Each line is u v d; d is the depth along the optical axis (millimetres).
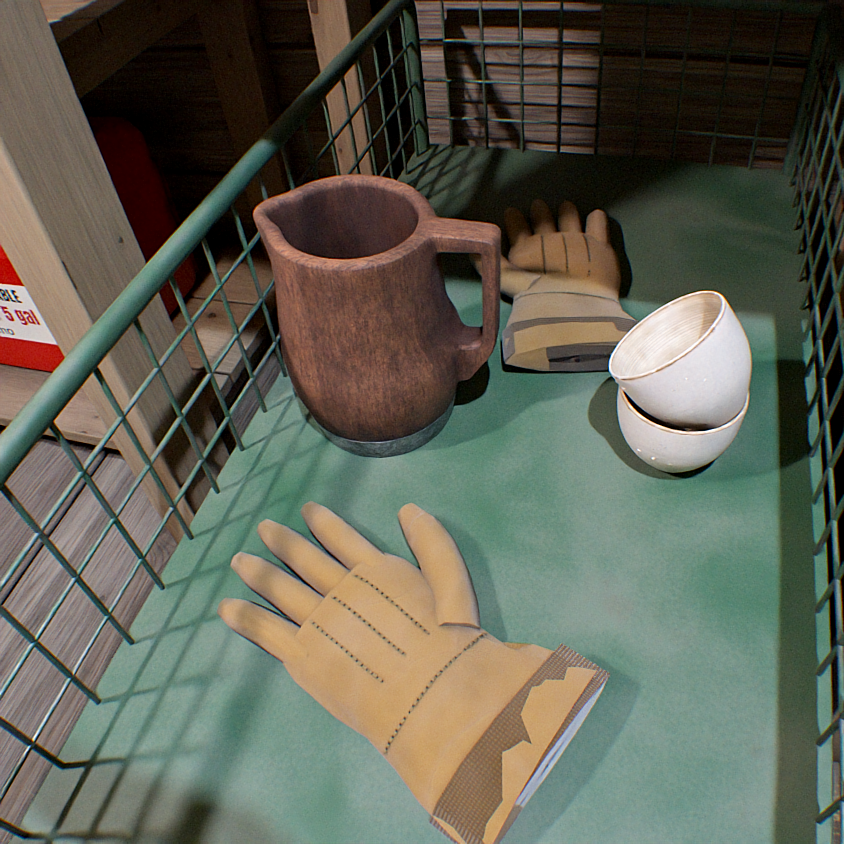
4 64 374
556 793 385
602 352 579
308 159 1021
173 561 512
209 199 480
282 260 447
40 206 417
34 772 693
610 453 539
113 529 893
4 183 404
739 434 538
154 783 408
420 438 549
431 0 749
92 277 470
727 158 842
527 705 385
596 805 378
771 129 801
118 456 976
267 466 563
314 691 418
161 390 561
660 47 719
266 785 402
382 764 405
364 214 517
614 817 373
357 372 485
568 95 847
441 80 816
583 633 446
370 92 704
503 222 756
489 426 568
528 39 812
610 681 424
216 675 451
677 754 391
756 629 435
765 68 756
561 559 483
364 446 544
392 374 489
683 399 440
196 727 429
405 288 457
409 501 528
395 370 488
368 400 496
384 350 477
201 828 389
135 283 423
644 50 727
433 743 381
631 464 530
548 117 874
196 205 1140
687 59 776
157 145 1078
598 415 565
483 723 380
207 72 963
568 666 405
